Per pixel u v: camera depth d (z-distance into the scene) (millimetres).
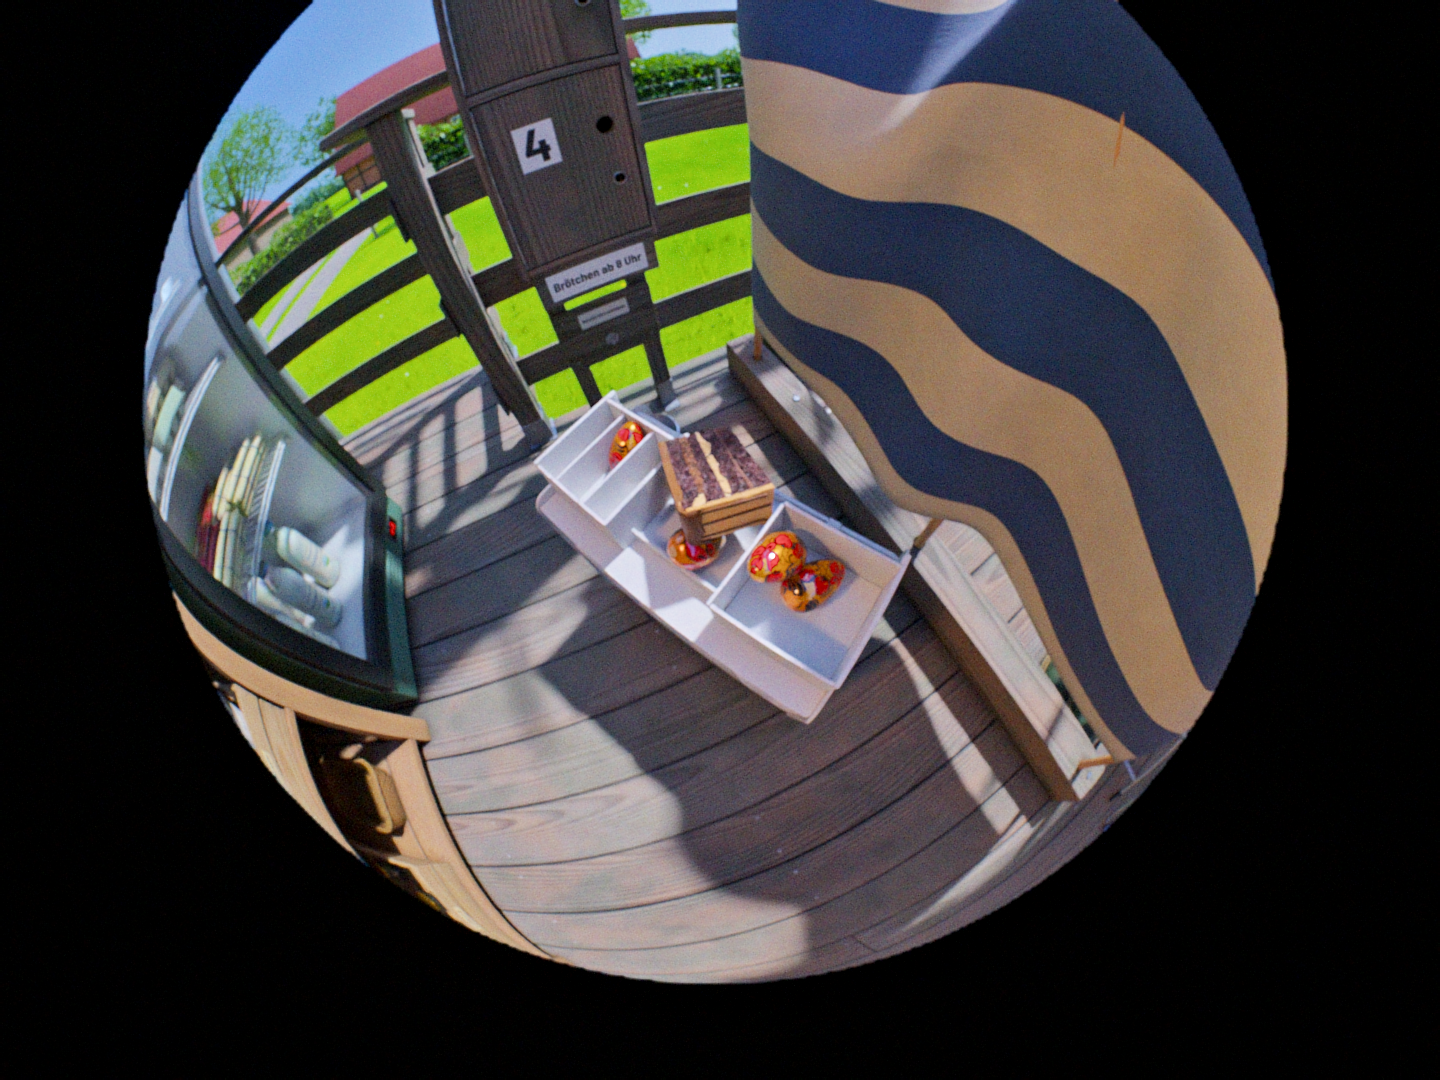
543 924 257
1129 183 164
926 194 347
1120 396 265
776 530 458
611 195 576
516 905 291
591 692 693
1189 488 161
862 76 354
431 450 1189
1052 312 294
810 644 392
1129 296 218
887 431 623
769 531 430
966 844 353
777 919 312
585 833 475
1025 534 471
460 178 656
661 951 234
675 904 356
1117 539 269
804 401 1003
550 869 398
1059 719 415
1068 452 361
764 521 442
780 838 461
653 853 450
